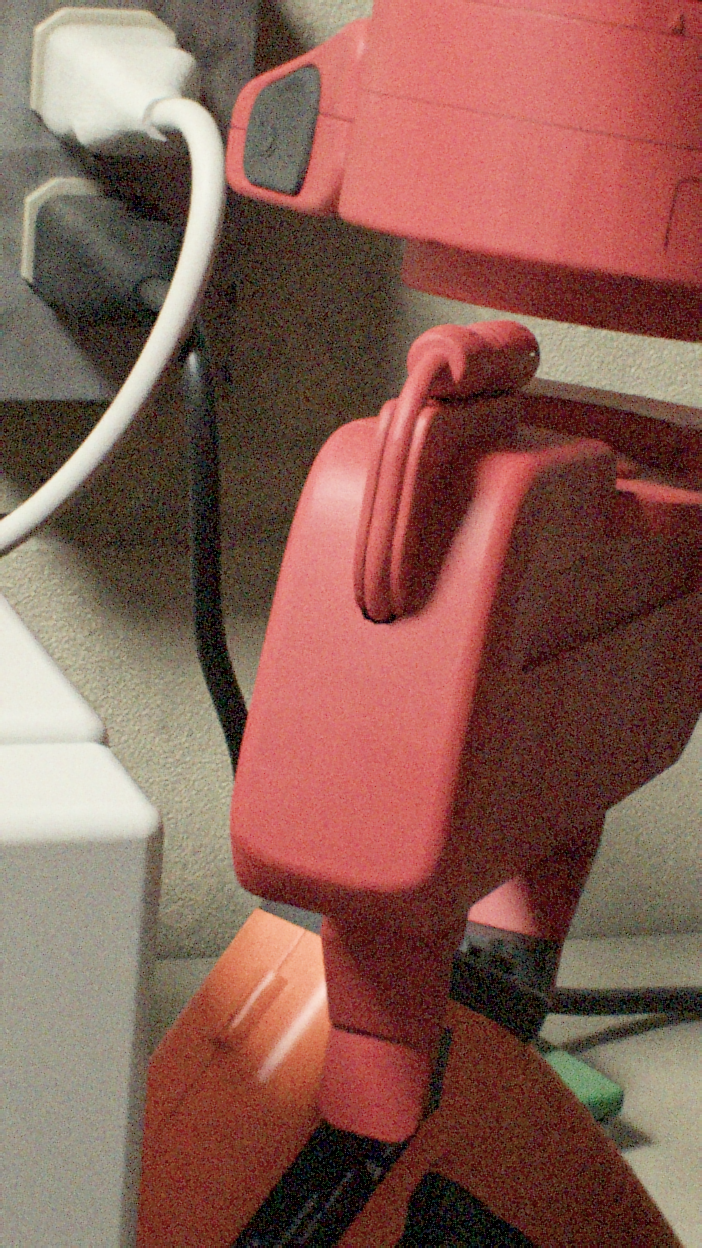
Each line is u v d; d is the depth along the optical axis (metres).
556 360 0.920
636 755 0.656
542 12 0.565
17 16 0.799
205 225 0.728
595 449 0.575
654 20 0.562
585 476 0.565
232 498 0.902
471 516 0.527
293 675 0.531
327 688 0.529
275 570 0.912
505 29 0.568
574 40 0.564
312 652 0.530
